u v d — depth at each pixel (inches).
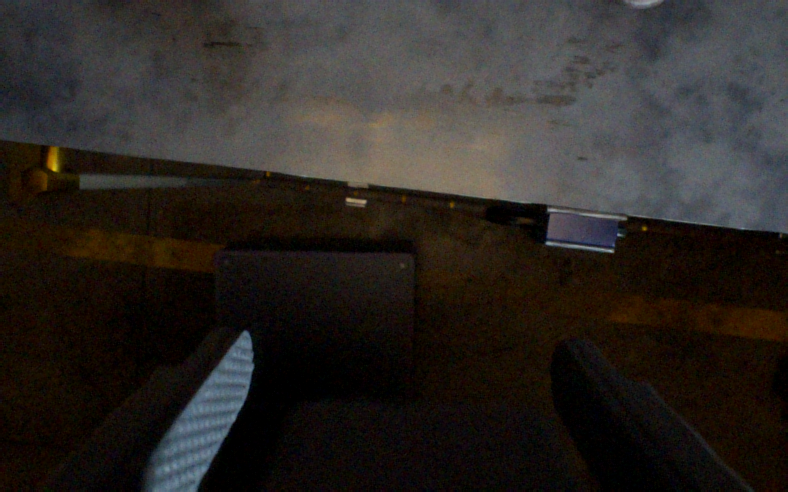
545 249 51.53
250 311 42.64
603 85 11.68
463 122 11.80
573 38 11.59
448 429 2.41
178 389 5.29
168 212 51.72
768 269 51.40
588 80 11.67
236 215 51.65
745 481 53.47
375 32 11.64
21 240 52.15
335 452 2.21
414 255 42.67
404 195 31.51
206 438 5.53
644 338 52.23
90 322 52.88
